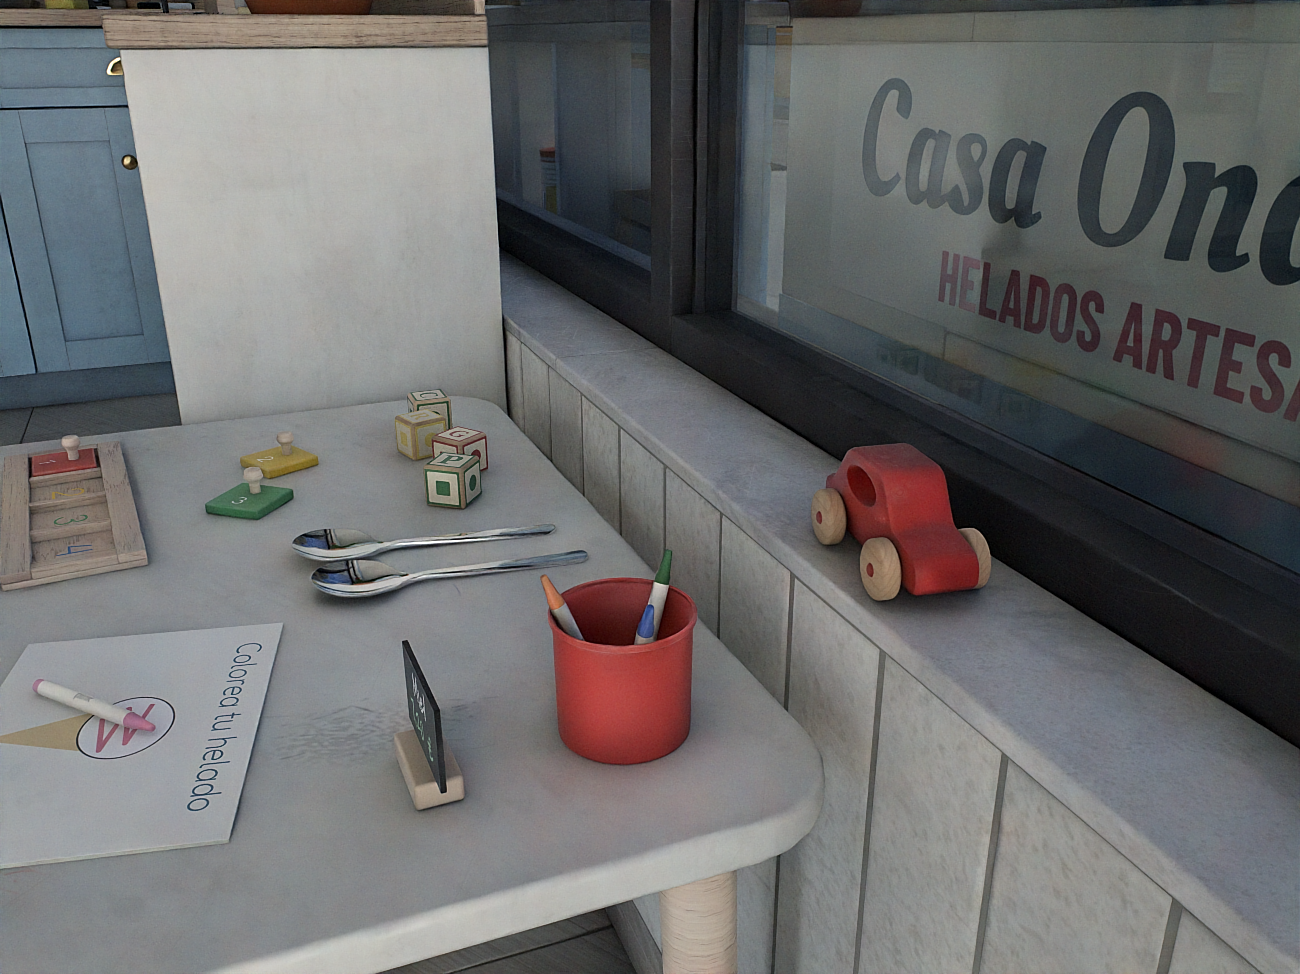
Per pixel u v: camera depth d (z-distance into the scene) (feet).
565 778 1.844
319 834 1.716
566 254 4.445
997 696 1.684
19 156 8.400
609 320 3.920
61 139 8.462
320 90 3.507
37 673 2.139
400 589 2.476
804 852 2.302
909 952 1.957
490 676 2.138
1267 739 1.579
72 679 2.119
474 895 1.593
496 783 1.832
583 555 2.615
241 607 2.400
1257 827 1.404
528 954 3.690
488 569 2.539
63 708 2.027
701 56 3.200
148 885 1.614
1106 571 1.873
